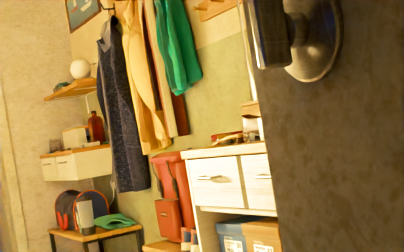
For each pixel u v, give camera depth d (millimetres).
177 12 2963
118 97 3652
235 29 2646
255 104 2227
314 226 338
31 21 4530
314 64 311
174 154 2836
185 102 3146
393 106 276
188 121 3148
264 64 303
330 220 325
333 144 315
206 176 2096
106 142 3932
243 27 2591
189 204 2839
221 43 2761
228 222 2173
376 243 298
